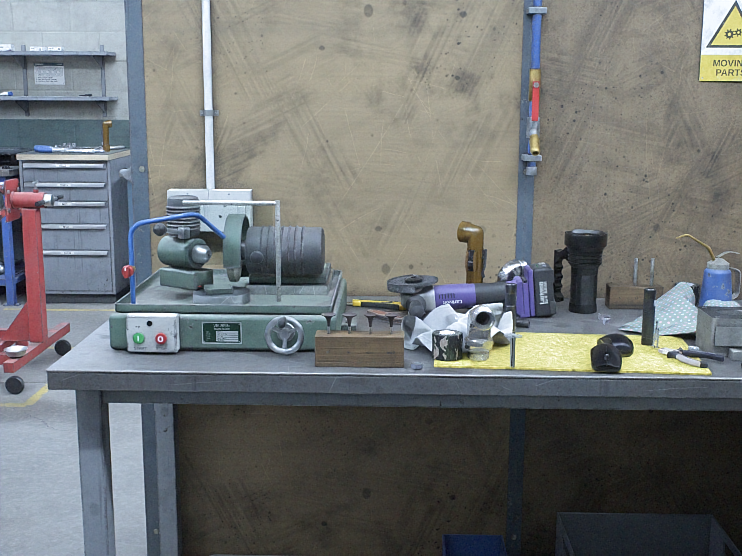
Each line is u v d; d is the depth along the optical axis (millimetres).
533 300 2272
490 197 2469
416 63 2411
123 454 3874
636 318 2284
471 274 2358
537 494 2616
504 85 2415
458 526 2639
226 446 2614
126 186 6760
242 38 2411
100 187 6399
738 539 2625
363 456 2609
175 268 2114
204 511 2651
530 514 2627
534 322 2240
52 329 5165
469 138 2442
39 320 4874
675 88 2406
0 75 6857
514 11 2381
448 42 2399
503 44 2397
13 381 4605
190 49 2419
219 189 2469
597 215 2470
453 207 2476
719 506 2609
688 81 2402
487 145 2444
